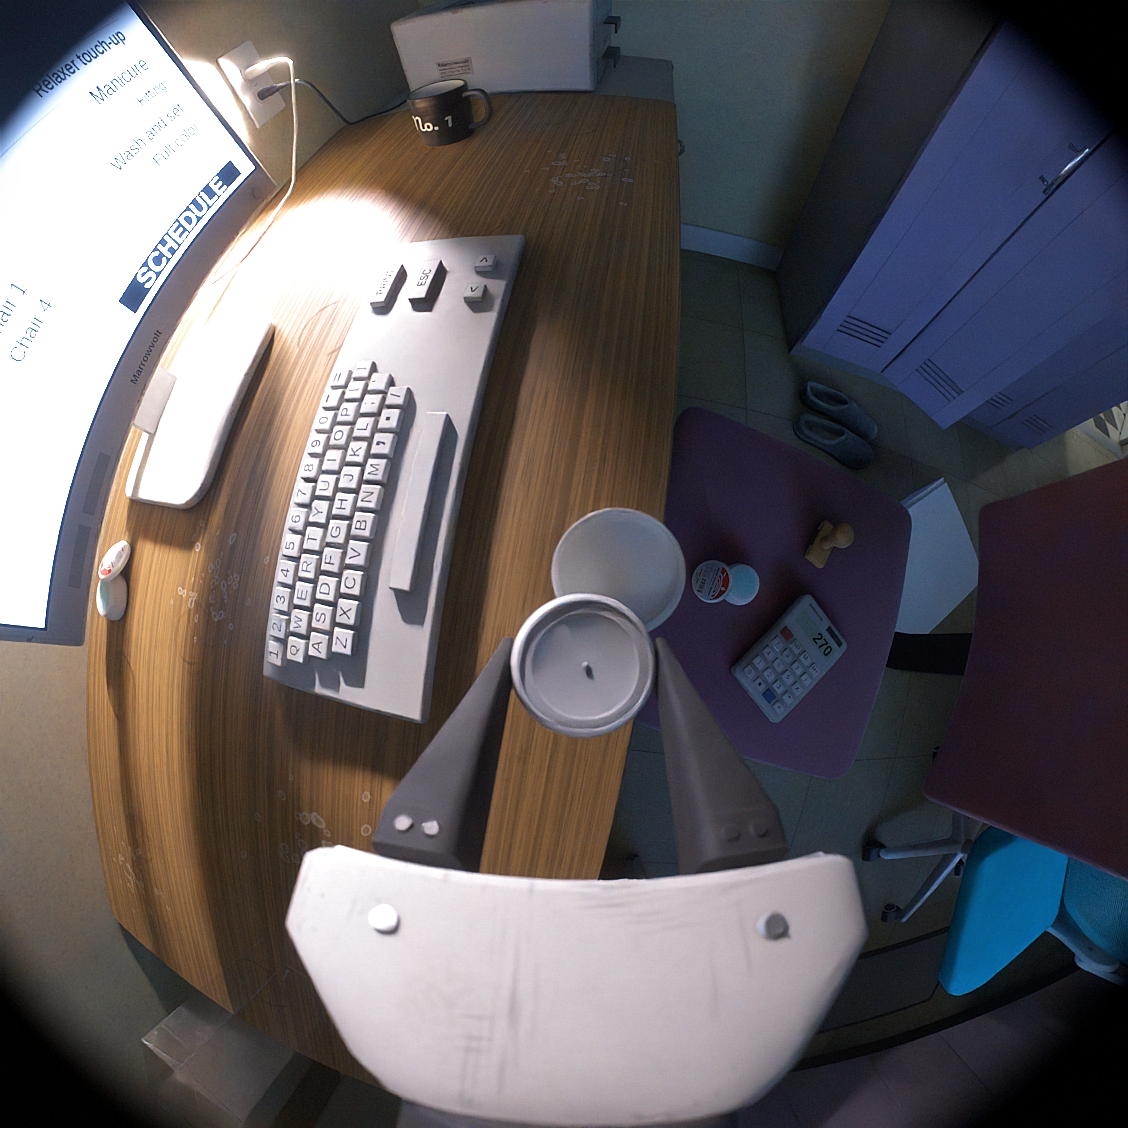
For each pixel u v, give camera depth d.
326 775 0.250
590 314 0.298
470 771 0.100
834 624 0.497
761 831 0.076
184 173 0.157
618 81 0.454
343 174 0.380
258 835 0.242
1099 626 0.170
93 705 0.269
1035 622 0.257
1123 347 0.338
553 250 0.314
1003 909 0.349
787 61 0.407
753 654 0.485
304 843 0.240
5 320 0.082
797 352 1.072
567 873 0.231
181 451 0.291
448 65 0.372
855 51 0.316
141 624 0.280
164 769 0.254
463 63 0.370
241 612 0.274
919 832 0.807
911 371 0.874
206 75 0.168
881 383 1.050
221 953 0.214
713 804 0.086
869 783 0.864
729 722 0.489
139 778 0.252
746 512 0.531
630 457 0.276
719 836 0.078
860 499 0.526
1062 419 0.673
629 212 0.321
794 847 0.851
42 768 0.190
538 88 0.430
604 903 0.060
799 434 1.016
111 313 0.159
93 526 0.193
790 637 0.480
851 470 1.016
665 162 0.341
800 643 0.480
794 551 0.520
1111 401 0.479
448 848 0.078
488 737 0.114
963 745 0.302
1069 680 0.191
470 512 0.275
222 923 0.223
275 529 0.283
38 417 0.126
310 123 0.367
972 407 0.778
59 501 0.157
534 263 0.312
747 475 0.538
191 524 0.292
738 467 0.541
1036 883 0.349
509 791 0.244
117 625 0.282
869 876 0.801
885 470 1.010
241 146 0.192
